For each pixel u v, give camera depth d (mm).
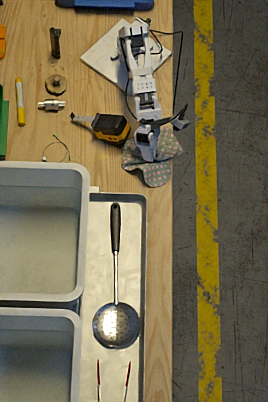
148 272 1970
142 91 1971
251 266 2960
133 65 1982
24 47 2245
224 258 2971
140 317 1915
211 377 2781
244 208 3060
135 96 1981
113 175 2081
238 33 3410
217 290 2917
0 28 2258
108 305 1922
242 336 2847
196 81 3301
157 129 2035
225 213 3049
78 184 1888
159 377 1860
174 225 3023
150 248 1997
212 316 2875
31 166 1842
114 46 2221
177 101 3257
